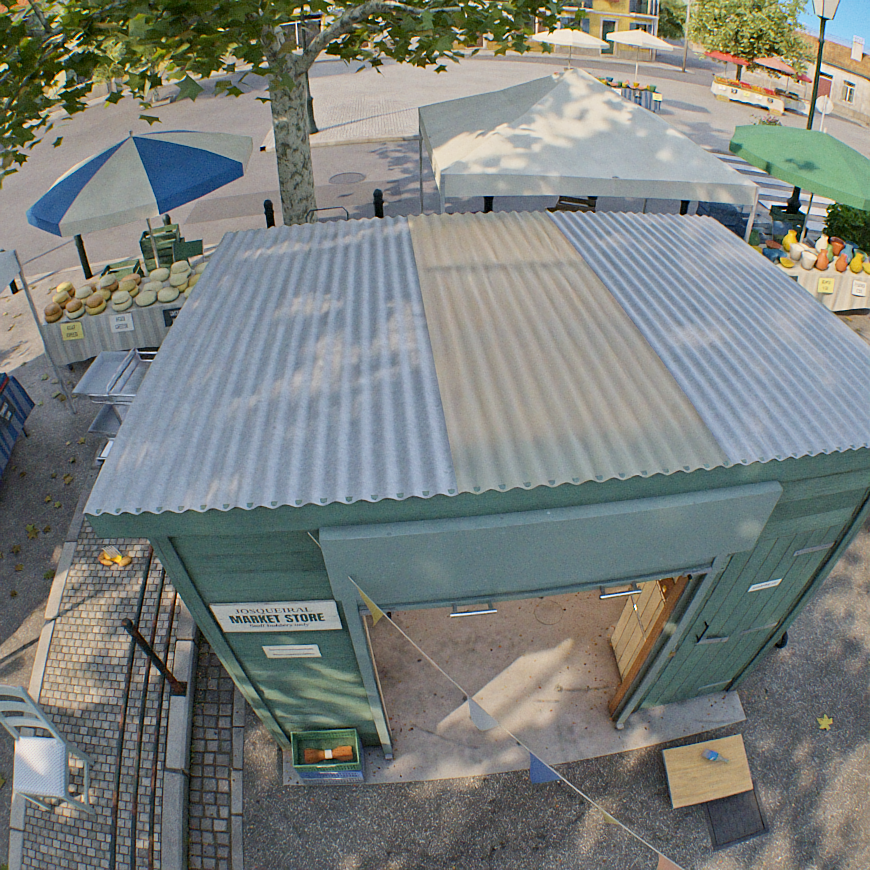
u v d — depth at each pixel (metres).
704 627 3.129
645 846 3.145
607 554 2.130
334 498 1.869
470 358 2.537
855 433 2.089
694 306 2.920
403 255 3.436
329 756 3.429
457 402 2.293
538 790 3.530
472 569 2.093
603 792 3.484
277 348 2.637
